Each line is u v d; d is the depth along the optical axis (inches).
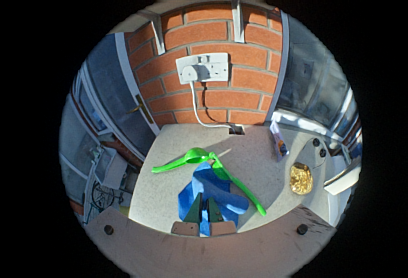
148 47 3.77
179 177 8.56
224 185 7.69
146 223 5.07
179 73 7.34
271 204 5.90
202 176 8.01
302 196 5.17
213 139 11.42
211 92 9.59
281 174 7.57
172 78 8.04
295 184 5.79
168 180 8.36
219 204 3.63
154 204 6.62
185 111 12.27
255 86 7.97
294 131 11.50
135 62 4.86
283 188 6.56
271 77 6.41
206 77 7.80
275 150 9.09
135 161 40.47
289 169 7.69
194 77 7.07
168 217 5.91
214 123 13.42
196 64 6.54
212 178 7.61
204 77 7.79
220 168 6.73
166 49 4.74
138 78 7.09
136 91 10.87
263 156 9.28
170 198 7.16
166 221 5.62
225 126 12.63
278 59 4.23
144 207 6.23
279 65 4.79
